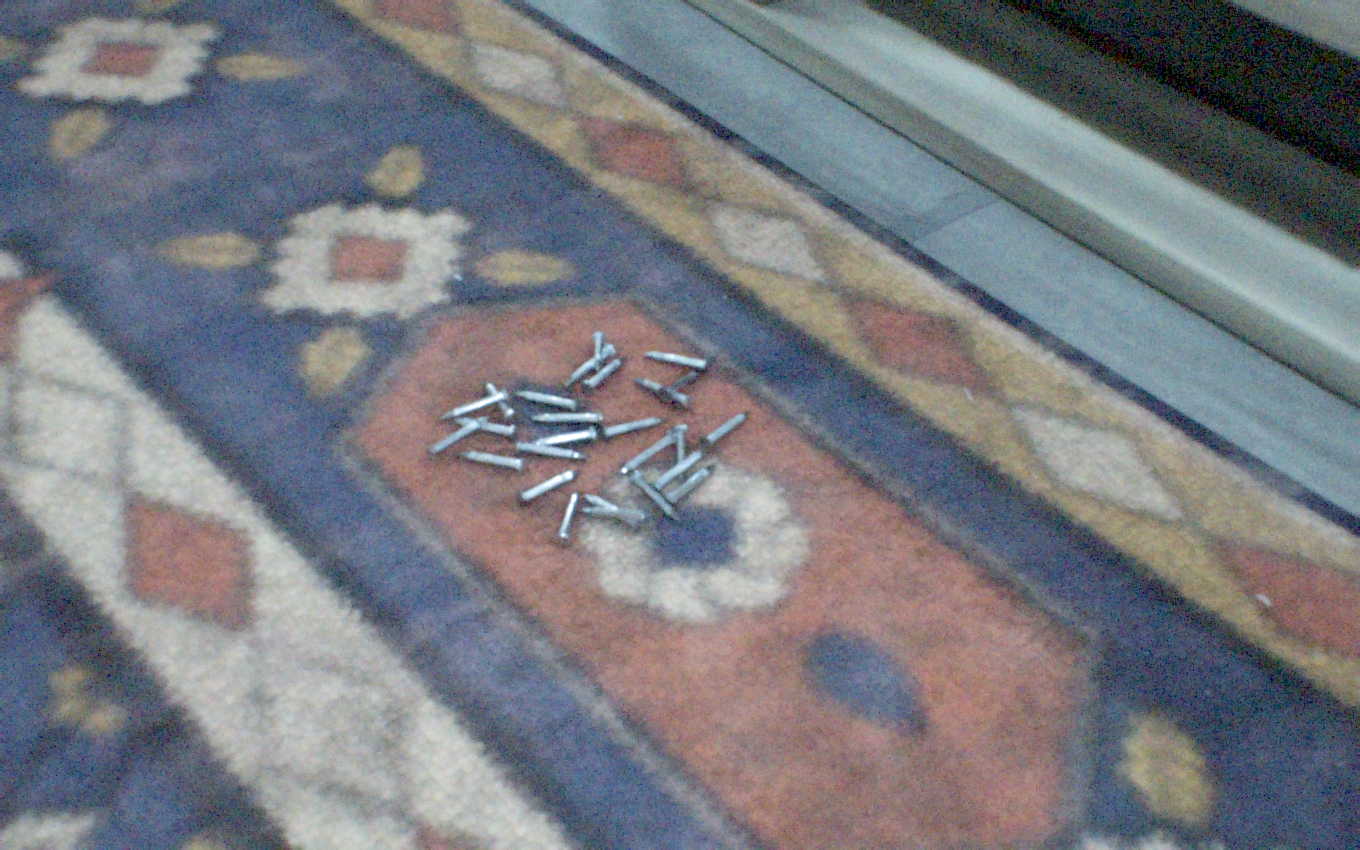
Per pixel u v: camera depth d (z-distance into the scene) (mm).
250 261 656
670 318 632
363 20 805
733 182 704
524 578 529
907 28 770
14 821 461
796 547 541
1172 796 470
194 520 548
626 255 663
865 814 463
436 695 493
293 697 492
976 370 611
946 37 764
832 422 588
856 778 472
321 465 568
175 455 571
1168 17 823
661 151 722
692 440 580
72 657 504
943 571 533
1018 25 772
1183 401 604
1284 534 549
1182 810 467
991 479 566
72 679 498
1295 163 684
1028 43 759
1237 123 708
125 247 662
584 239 671
